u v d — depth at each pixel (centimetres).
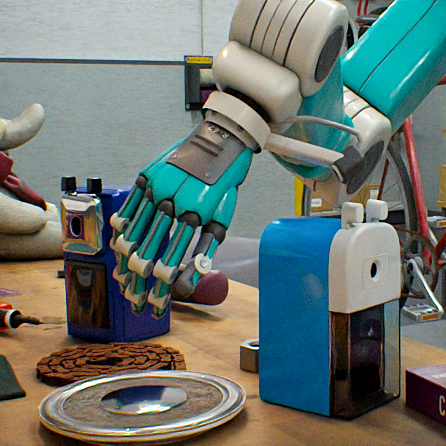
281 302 62.5
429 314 270.9
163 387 62.6
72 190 80.1
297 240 61.7
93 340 81.3
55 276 112.0
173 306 94.6
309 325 61.1
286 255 62.0
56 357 73.6
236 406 59.3
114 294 78.4
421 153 985.5
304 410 62.1
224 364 73.3
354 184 78.8
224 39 432.2
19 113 385.4
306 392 61.6
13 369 72.6
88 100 400.2
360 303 60.2
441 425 59.1
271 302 63.0
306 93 59.9
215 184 55.5
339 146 73.3
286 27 57.9
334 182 76.3
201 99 414.4
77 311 80.8
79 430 55.3
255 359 70.6
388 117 79.5
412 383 62.1
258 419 60.5
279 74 57.8
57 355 73.9
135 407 58.7
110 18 403.4
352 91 80.7
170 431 54.9
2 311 83.5
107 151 405.8
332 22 58.1
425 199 983.2
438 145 961.8
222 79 58.0
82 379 67.2
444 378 60.7
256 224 446.3
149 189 55.3
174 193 54.7
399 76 79.8
